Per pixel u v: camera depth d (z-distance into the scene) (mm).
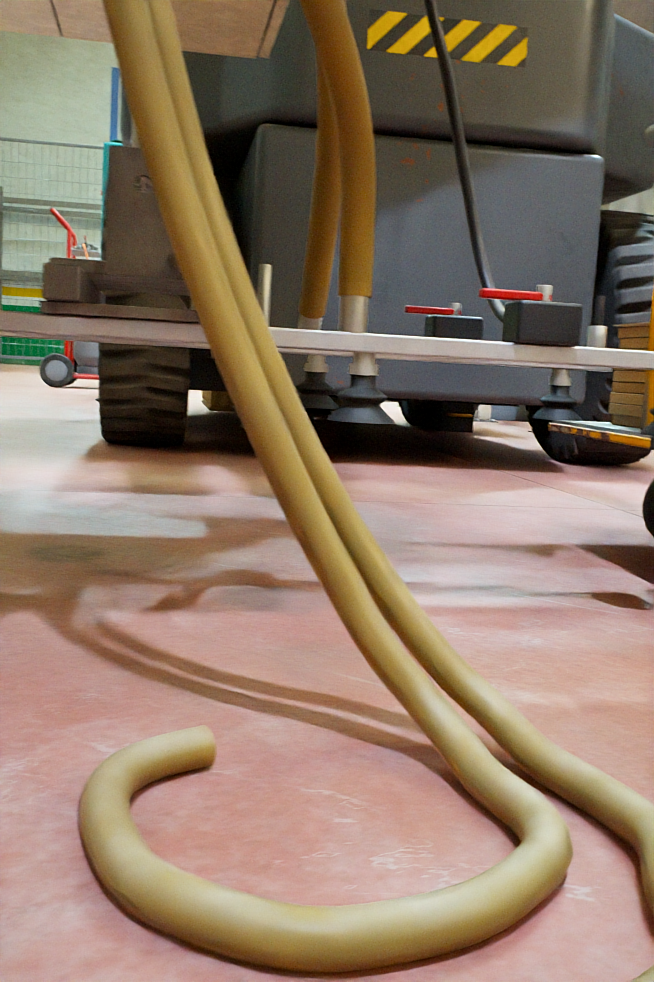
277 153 1798
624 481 1960
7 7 1450
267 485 1563
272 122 1821
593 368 986
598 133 1915
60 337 900
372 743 498
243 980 300
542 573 968
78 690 553
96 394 5046
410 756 484
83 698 541
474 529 1226
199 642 662
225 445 2296
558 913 348
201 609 751
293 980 302
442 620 758
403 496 1519
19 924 323
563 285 1917
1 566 863
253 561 947
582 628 758
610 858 391
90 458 1829
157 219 713
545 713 558
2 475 1503
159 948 314
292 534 1114
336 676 605
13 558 899
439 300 1882
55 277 651
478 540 1144
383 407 5495
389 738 507
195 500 1346
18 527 1061
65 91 16444
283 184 1807
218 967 306
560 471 2103
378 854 384
